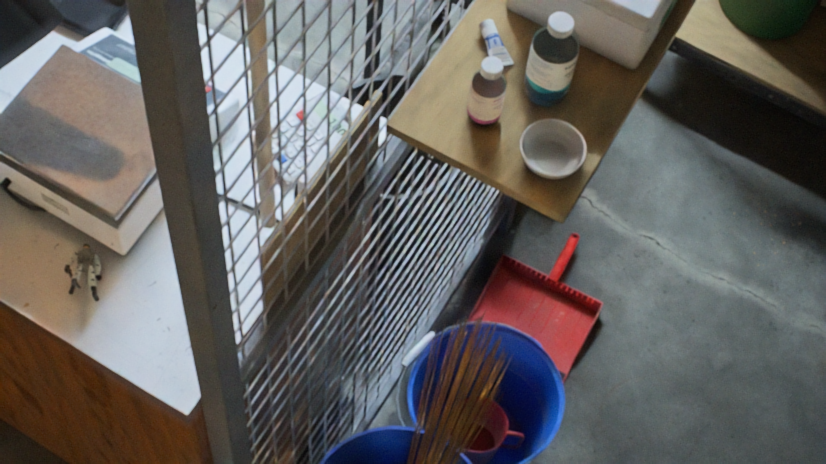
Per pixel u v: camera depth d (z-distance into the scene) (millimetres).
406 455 2374
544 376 2632
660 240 3056
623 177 3136
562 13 1651
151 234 1953
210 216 1299
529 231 3052
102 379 2022
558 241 3043
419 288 2968
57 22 1744
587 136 1733
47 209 1947
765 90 3015
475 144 1718
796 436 2829
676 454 2799
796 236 3078
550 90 1718
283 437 2484
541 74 1696
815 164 3182
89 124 1911
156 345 1866
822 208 3120
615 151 3171
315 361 2425
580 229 3061
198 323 1479
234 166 2016
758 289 3004
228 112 2013
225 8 3331
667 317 2959
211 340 1499
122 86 1946
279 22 3316
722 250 3050
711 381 2886
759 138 3211
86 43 2035
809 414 2856
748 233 3076
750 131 3220
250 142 1365
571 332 2927
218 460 1864
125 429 2179
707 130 3215
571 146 1710
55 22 1742
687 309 2971
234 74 2100
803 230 3087
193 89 1119
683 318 2959
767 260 3043
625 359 2904
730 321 2961
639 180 3134
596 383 2873
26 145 1889
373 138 1762
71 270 1868
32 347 2105
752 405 2861
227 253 1943
